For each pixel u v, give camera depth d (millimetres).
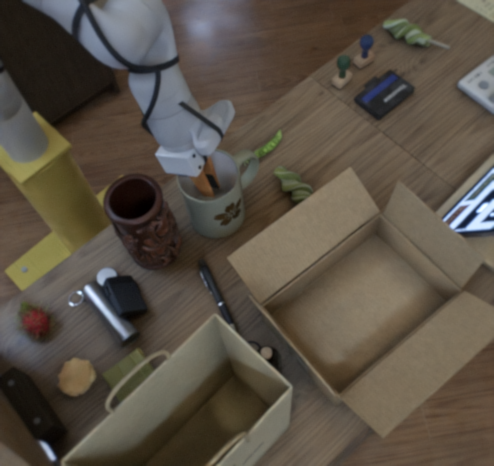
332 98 1098
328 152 1043
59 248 1958
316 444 822
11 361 908
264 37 2343
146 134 2164
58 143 1311
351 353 873
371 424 733
